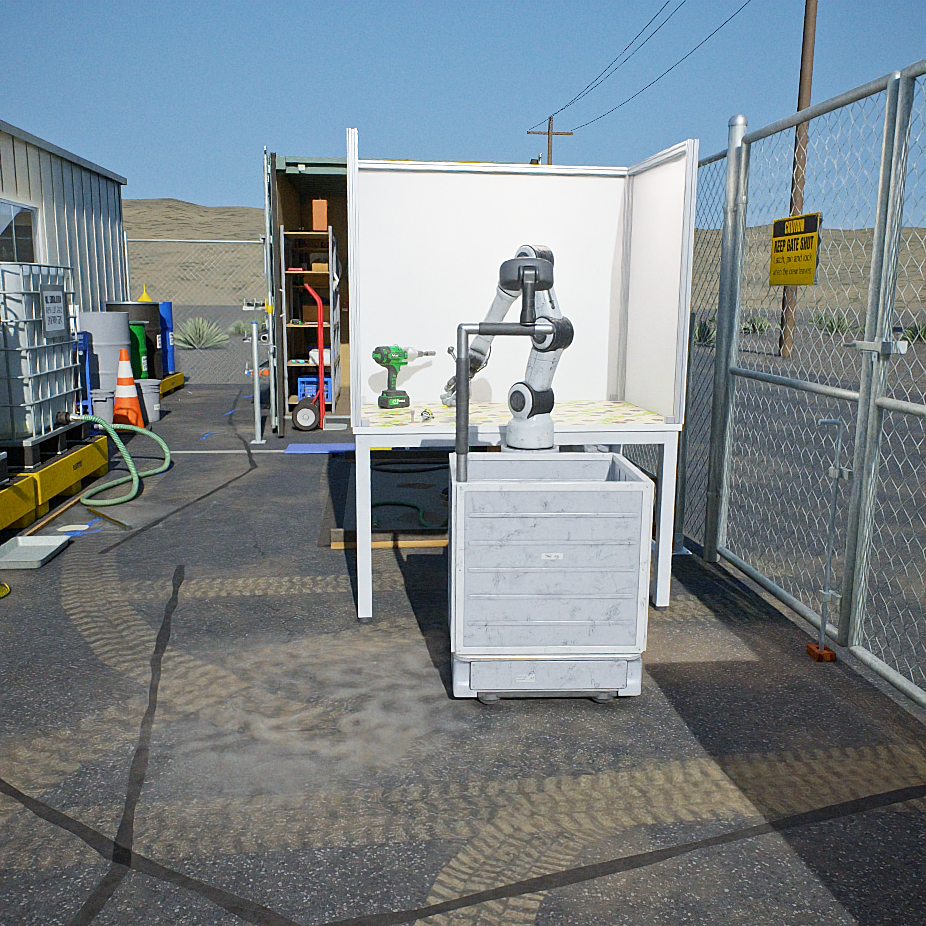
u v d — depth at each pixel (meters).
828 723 2.525
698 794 2.160
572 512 2.472
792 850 1.944
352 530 4.199
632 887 1.818
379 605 3.449
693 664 2.922
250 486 5.547
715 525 4.023
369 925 1.701
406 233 3.742
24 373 4.788
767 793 2.167
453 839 1.973
